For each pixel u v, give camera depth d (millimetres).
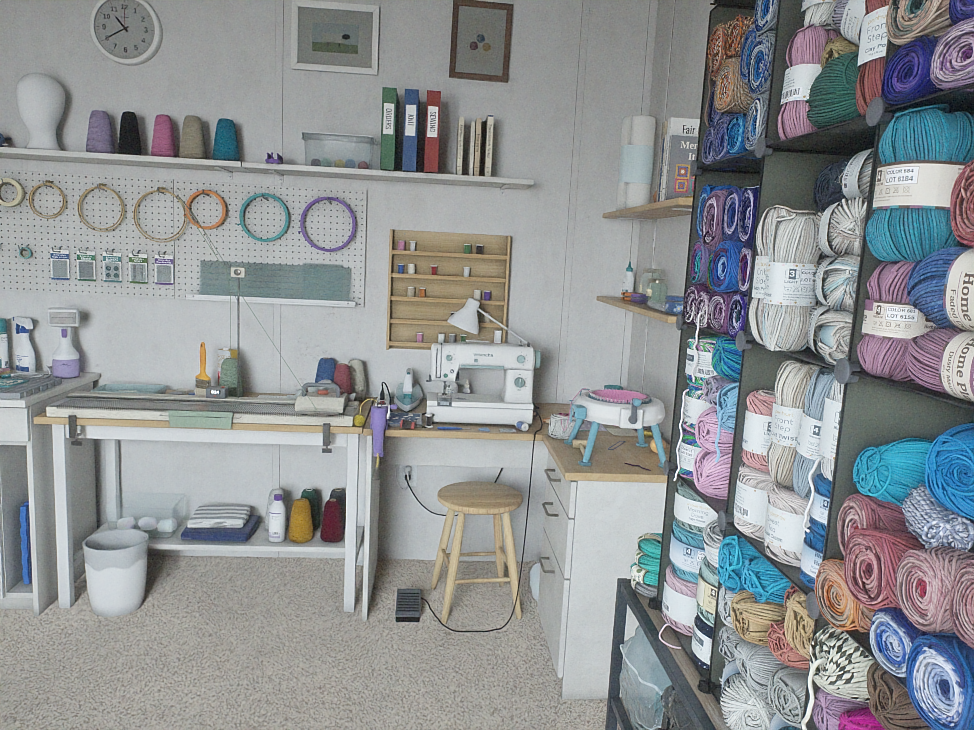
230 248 3052
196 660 2457
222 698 2266
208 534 2961
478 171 2907
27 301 3044
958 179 726
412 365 3205
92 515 3081
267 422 2618
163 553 3249
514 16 3017
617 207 2899
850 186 996
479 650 2605
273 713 2203
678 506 1478
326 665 2470
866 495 902
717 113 1395
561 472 2291
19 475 2712
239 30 2947
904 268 817
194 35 2937
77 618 2679
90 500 3057
